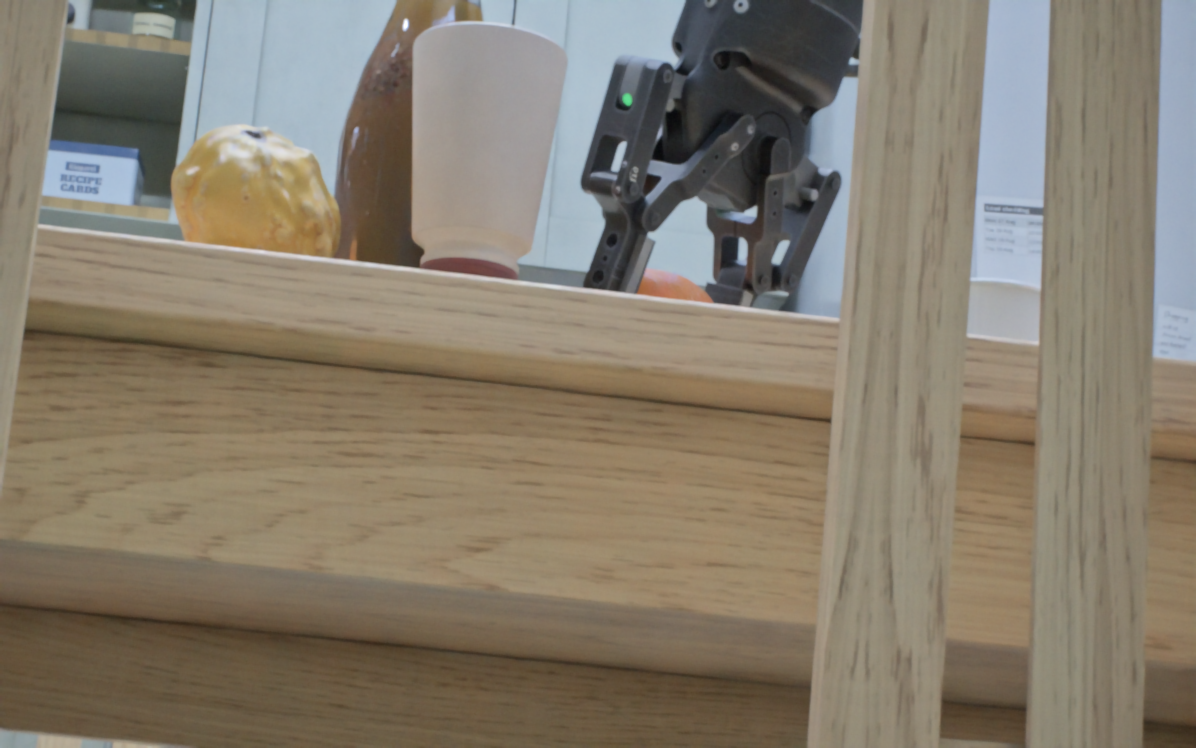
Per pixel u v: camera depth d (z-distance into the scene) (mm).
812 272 3412
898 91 766
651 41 3513
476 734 1708
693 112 1073
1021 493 1005
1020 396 972
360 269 951
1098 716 746
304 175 1018
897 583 748
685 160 1082
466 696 1713
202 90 3412
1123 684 747
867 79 772
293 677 1702
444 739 1705
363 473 975
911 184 763
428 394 985
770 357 963
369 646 1713
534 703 1718
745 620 987
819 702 751
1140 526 753
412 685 1710
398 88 1082
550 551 977
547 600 982
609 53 3501
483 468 981
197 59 3420
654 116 1053
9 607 1690
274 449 973
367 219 1069
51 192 3429
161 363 975
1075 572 751
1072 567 751
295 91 3435
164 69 3491
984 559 997
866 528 750
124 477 964
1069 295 760
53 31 737
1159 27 770
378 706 1705
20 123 733
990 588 995
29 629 1688
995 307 1423
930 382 756
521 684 1719
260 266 947
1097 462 755
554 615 1535
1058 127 766
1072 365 758
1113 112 767
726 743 1727
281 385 979
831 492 770
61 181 3433
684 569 982
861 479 752
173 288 941
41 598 1649
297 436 975
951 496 752
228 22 3437
